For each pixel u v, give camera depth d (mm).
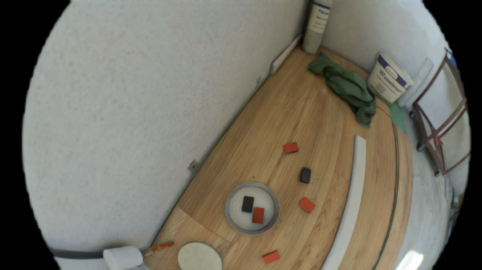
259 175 402
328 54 767
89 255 67
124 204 175
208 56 225
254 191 379
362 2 322
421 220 228
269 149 438
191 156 348
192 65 204
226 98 374
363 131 477
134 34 88
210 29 186
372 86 604
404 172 373
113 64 87
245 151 435
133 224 207
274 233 327
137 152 179
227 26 214
